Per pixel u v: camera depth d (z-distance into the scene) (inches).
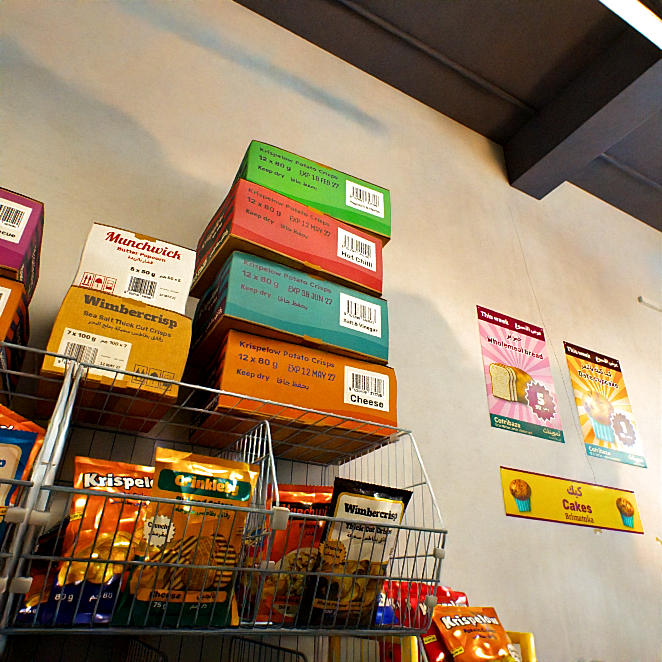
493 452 74.08
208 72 78.18
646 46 85.78
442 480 67.43
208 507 30.03
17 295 36.61
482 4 87.82
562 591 69.53
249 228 47.66
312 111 86.68
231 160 72.89
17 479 28.29
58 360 36.68
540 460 78.22
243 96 79.78
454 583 61.80
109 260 43.15
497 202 103.83
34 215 39.02
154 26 76.61
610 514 80.72
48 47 65.55
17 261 36.94
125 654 41.14
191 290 54.79
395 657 44.52
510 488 72.61
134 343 40.02
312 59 93.05
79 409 43.26
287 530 35.32
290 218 51.10
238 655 43.10
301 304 48.48
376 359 50.67
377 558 35.42
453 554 63.46
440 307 81.71
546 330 93.42
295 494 36.41
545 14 88.94
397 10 89.23
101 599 28.21
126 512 31.94
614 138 96.94
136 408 42.48
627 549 79.43
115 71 69.31
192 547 30.06
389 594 48.71
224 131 74.61
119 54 70.92
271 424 44.09
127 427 47.61
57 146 60.25
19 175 56.45
